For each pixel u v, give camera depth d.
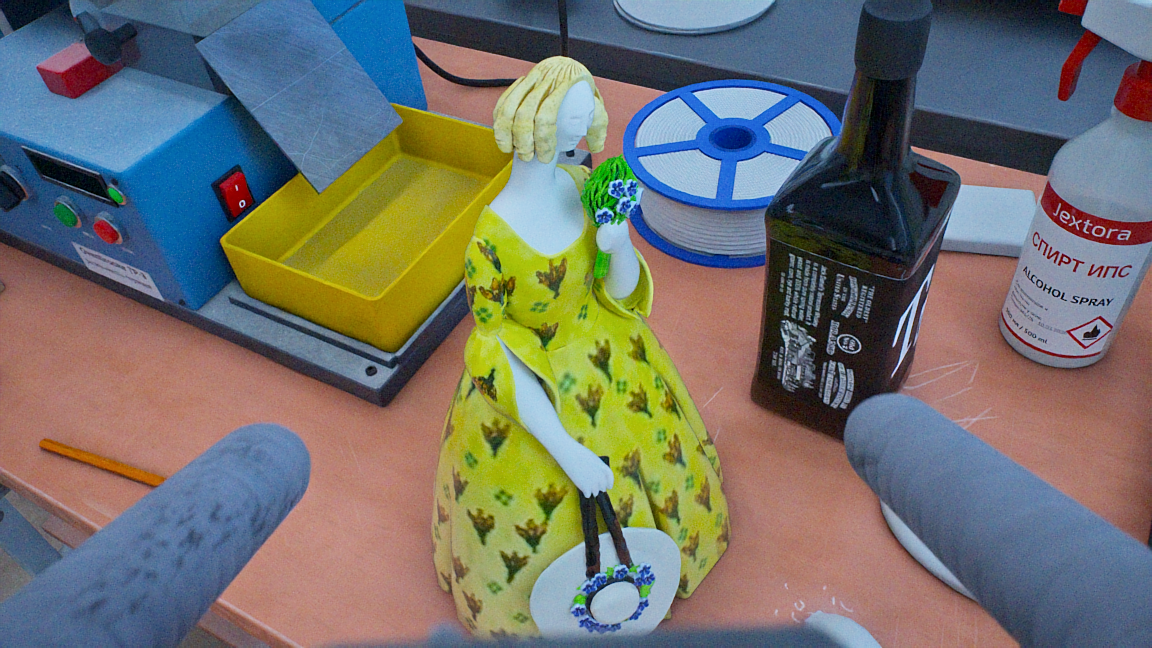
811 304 0.511
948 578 0.497
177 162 0.625
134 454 0.617
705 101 0.756
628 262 0.401
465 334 0.671
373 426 0.617
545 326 0.407
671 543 0.464
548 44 0.994
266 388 0.650
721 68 0.904
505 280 0.377
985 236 0.675
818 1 0.980
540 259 0.375
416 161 0.792
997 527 0.105
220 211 0.671
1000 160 0.869
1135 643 0.079
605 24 0.984
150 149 0.607
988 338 0.626
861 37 0.423
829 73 0.878
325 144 0.662
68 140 0.624
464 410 0.430
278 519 0.142
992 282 0.663
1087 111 0.800
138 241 0.645
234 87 0.622
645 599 0.466
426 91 0.917
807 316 0.519
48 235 0.726
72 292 0.743
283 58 0.650
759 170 0.685
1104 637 0.082
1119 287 0.544
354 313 0.619
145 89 0.664
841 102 0.862
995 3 0.945
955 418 0.581
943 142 0.886
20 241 0.769
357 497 0.577
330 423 0.622
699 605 0.507
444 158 0.776
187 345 0.688
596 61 0.977
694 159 0.701
